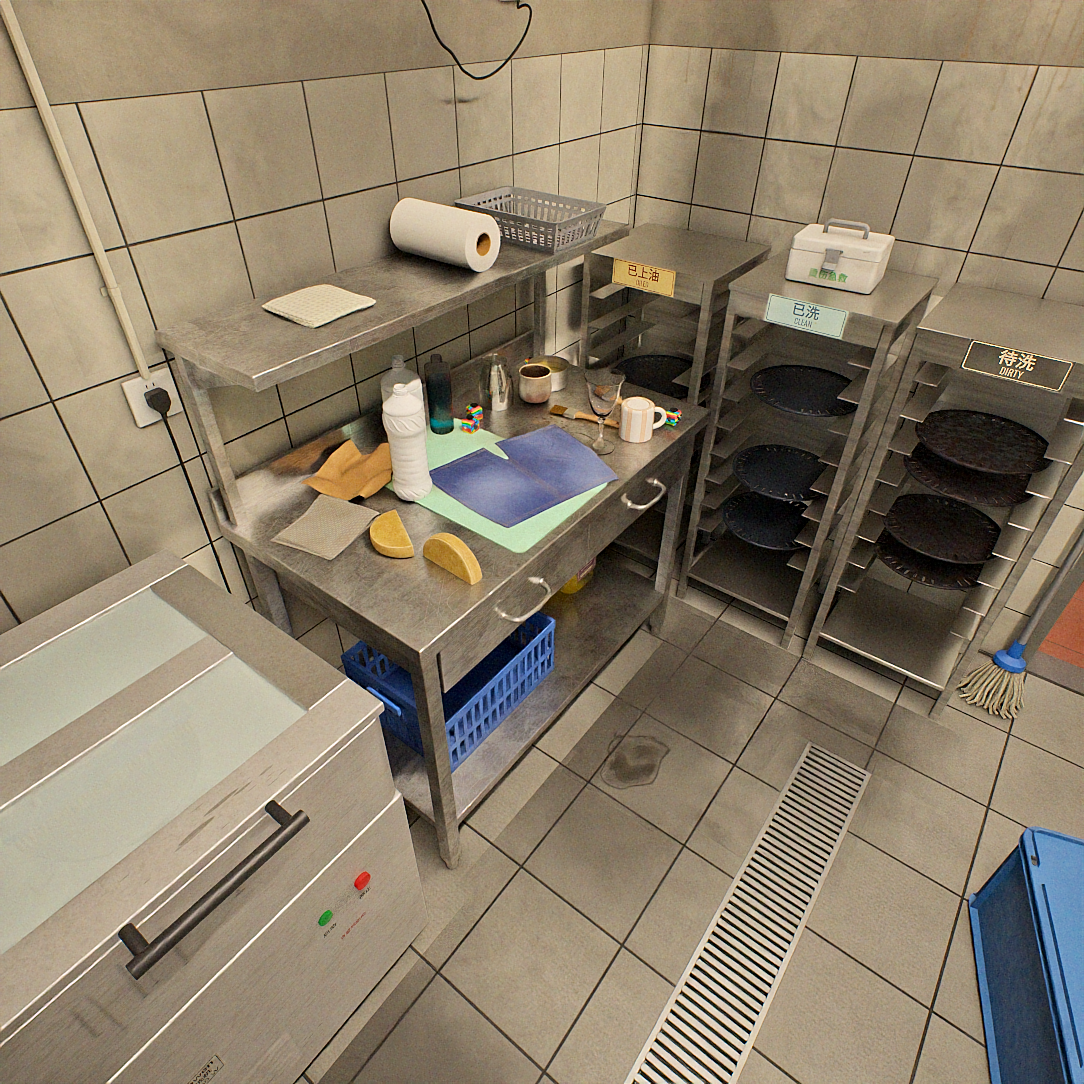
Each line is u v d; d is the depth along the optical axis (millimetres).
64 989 797
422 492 1522
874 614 2289
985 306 1714
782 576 2431
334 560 1382
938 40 1655
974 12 1595
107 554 1326
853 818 1876
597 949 1618
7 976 788
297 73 1265
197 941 949
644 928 1654
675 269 1922
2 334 1063
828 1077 1436
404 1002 1532
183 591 1277
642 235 2175
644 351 2487
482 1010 1522
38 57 975
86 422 1206
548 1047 1470
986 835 1843
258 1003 1131
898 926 1664
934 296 1918
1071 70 1548
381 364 1691
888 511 2061
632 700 2175
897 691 2212
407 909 1448
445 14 1463
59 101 1011
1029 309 1699
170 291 1233
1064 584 2081
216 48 1145
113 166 1094
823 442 2281
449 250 1431
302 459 1577
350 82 1352
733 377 2344
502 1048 1469
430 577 1345
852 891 1726
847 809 1982
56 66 994
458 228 1403
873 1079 1435
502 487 1573
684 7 1942
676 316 2379
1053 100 1588
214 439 1342
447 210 1436
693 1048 1472
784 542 2244
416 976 1572
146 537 1376
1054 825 1867
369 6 1325
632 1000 1539
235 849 938
